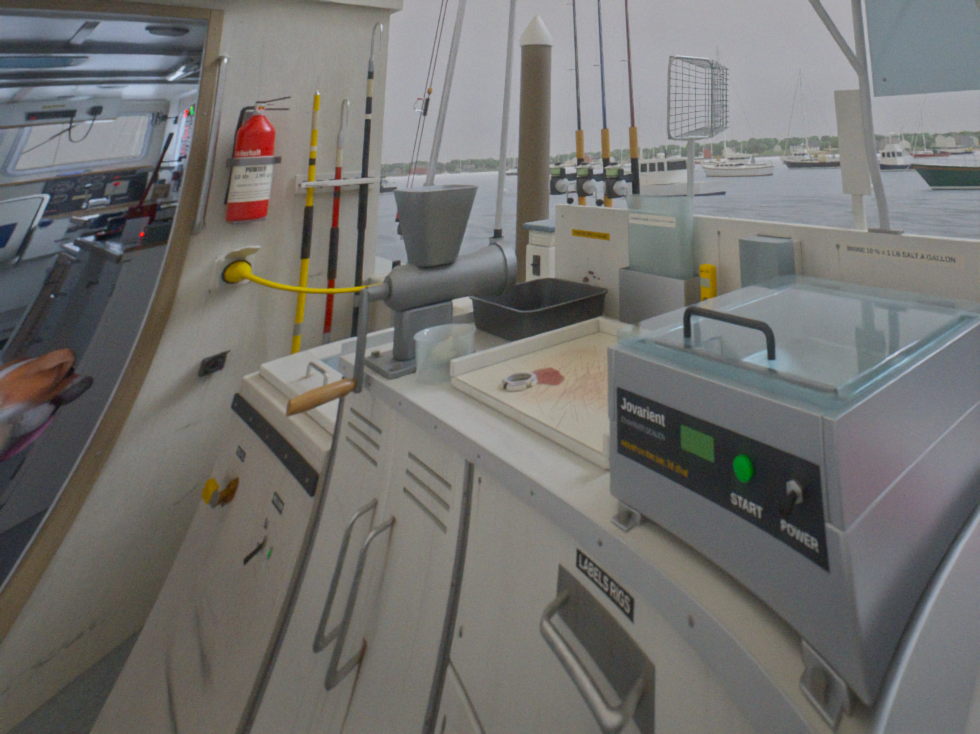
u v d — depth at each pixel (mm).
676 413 708
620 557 705
